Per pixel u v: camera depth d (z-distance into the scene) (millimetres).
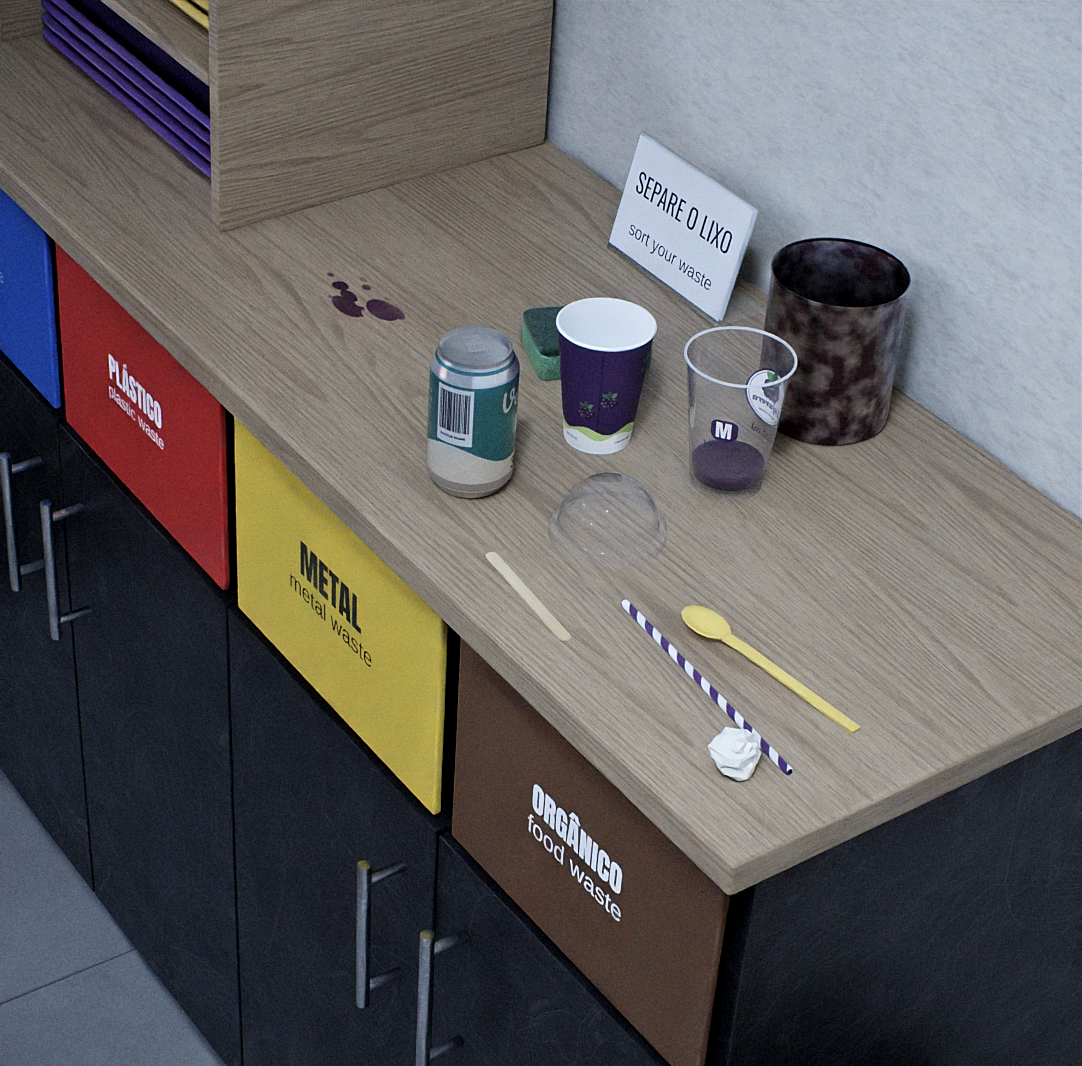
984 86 1851
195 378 2044
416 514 1860
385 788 2020
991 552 1860
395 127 2232
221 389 2005
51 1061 2638
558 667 1725
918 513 1895
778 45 2042
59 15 2407
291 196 2206
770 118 2083
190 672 2306
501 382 1815
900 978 1815
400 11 2163
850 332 1897
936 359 2004
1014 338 1917
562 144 2362
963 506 1906
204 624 2238
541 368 2008
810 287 1993
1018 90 1822
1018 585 1828
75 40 2400
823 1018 1780
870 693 1719
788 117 2062
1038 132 1819
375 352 2037
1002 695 1725
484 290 2125
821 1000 1763
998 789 1746
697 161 2190
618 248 2196
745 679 1725
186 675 2317
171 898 2565
